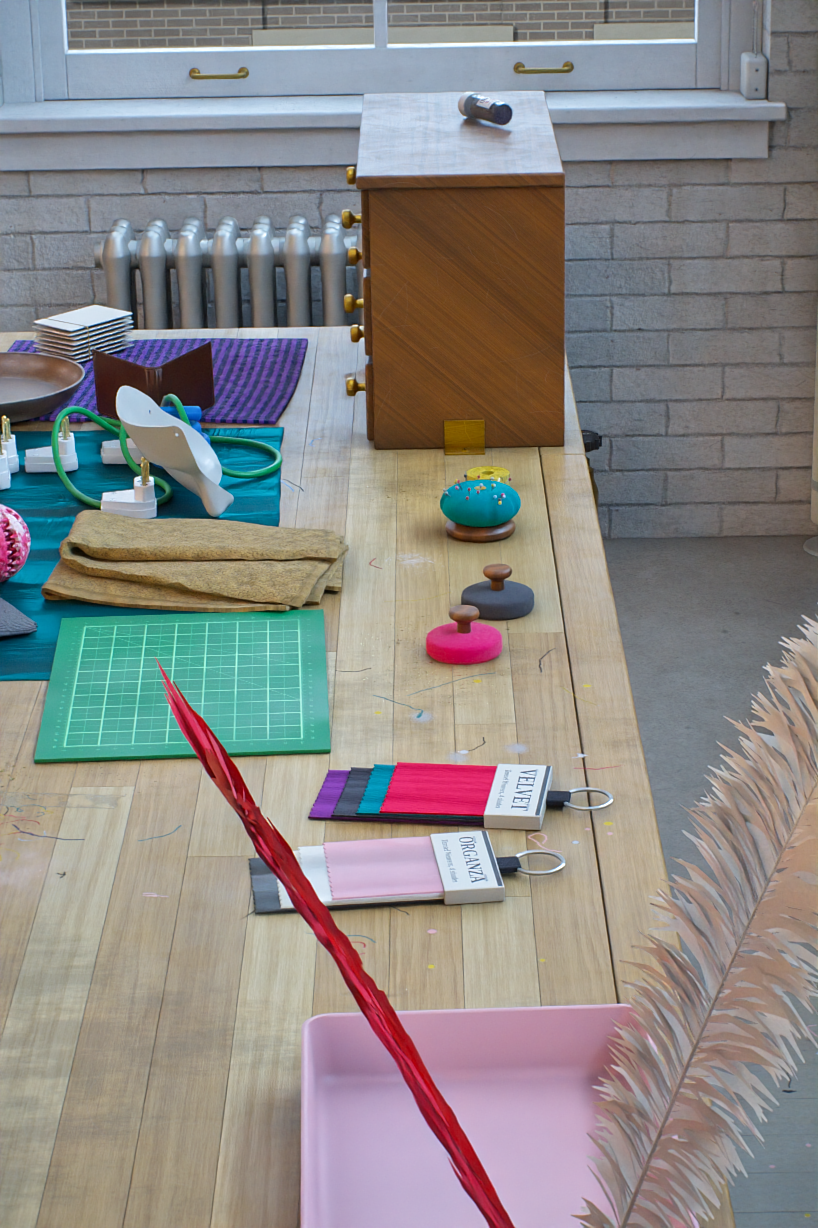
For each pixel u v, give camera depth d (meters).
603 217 5.153
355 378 3.062
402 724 2.147
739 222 5.156
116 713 2.168
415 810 1.977
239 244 4.990
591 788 2.012
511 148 2.823
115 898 1.874
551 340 2.773
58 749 2.103
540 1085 1.626
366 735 2.128
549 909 1.848
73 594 2.402
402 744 2.110
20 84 5.187
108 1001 1.739
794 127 5.095
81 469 2.766
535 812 1.964
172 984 1.759
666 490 5.337
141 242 4.941
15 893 1.884
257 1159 1.564
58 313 5.216
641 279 5.194
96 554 2.426
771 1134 3.331
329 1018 1.625
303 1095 1.540
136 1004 1.735
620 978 1.756
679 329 5.227
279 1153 1.569
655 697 4.617
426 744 2.110
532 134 2.891
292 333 3.246
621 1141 1.255
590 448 5.106
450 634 2.275
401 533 2.570
